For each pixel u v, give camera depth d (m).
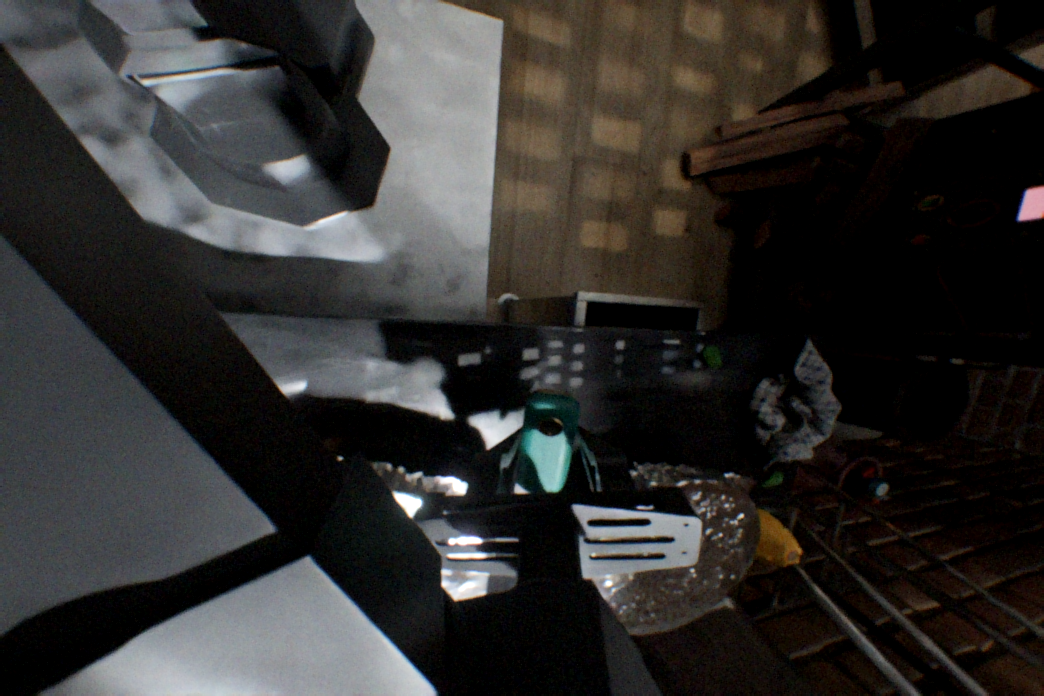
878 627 0.667
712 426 0.457
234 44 0.207
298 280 0.385
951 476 1.550
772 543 0.409
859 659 0.671
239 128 0.285
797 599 0.798
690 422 0.444
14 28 0.291
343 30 0.323
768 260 1.329
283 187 0.341
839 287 1.268
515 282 1.220
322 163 0.328
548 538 0.161
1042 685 0.642
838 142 1.205
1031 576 0.928
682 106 1.296
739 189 1.336
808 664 0.658
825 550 0.698
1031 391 1.927
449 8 0.383
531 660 0.050
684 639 0.637
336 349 0.304
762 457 0.470
